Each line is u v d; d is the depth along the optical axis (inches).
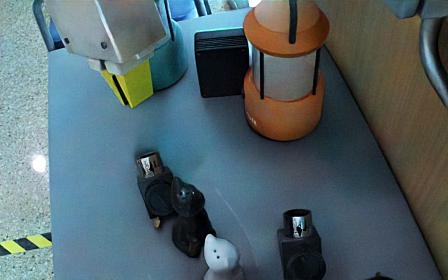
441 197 19.02
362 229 21.82
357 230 21.81
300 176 23.76
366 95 24.77
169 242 22.11
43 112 70.74
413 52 18.69
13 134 68.61
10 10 87.41
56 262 21.77
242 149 24.94
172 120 26.38
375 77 23.08
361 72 24.68
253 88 23.58
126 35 13.75
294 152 24.62
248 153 24.77
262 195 23.27
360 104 25.91
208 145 25.23
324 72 27.78
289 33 19.46
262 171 24.07
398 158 22.57
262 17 20.42
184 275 21.10
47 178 63.57
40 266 55.92
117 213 23.17
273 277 20.78
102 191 23.97
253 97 23.57
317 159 24.28
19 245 57.68
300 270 19.38
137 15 13.84
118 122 26.55
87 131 26.33
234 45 24.28
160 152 25.16
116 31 13.50
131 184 24.11
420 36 15.45
